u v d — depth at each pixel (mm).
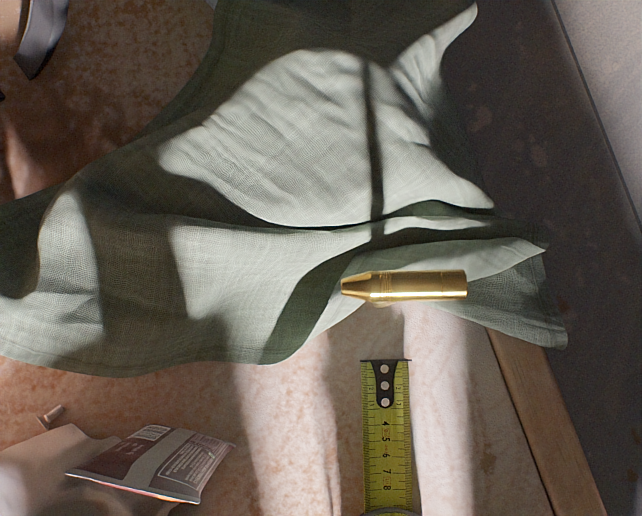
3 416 495
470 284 498
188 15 518
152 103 513
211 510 491
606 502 1275
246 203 433
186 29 517
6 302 420
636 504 1275
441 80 508
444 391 498
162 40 516
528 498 492
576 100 1332
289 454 494
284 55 440
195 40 517
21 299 420
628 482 1277
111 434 494
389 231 469
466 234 490
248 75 442
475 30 1341
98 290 433
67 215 428
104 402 496
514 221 499
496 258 481
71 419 495
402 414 490
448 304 493
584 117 1329
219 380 498
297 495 492
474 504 492
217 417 496
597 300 1303
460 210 495
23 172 508
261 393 497
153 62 515
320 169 435
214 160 435
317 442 495
